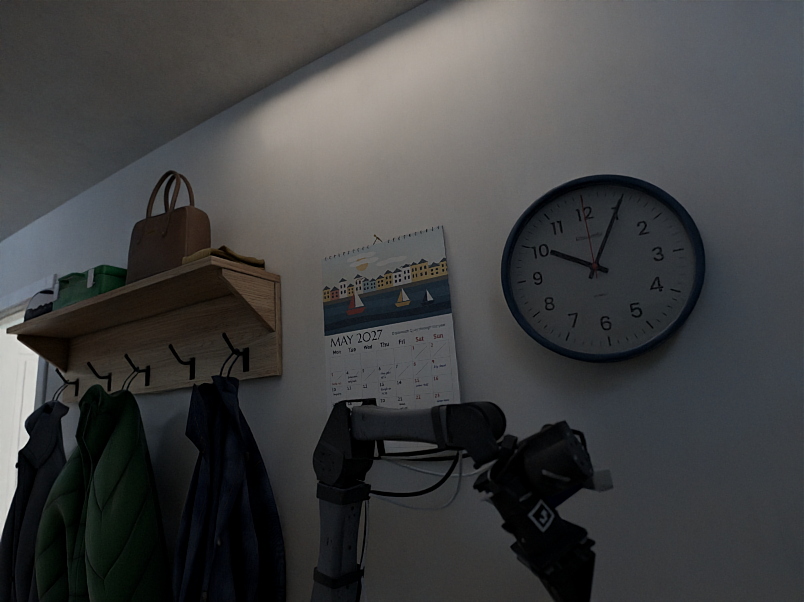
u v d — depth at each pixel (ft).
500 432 1.939
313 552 2.939
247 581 2.792
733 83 2.199
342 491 2.207
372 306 3.013
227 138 4.168
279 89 3.923
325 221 3.382
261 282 3.322
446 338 2.705
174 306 3.914
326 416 3.074
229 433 3.062
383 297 2.983
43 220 5.943
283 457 3.196
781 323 1.948
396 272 2.968
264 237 3.680
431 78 3.132
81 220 5.363
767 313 1.980
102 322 4.274
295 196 3.586
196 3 3.103
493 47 2.929
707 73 2.267
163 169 4.626
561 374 2.380
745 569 1.855
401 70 3.278
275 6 3.201
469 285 2.726
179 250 3.473
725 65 2.230
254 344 3.440
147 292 3.427
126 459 3.355
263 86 4.007
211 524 2.823
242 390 3.507
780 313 1.956
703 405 2.044
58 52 3.366
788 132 2.049
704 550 1.941
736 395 1.987
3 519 6.519
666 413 2.112
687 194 2.226
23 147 4.470
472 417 1.865
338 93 3.554
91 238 5.152
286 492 3.131
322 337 3.207
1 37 3.155
